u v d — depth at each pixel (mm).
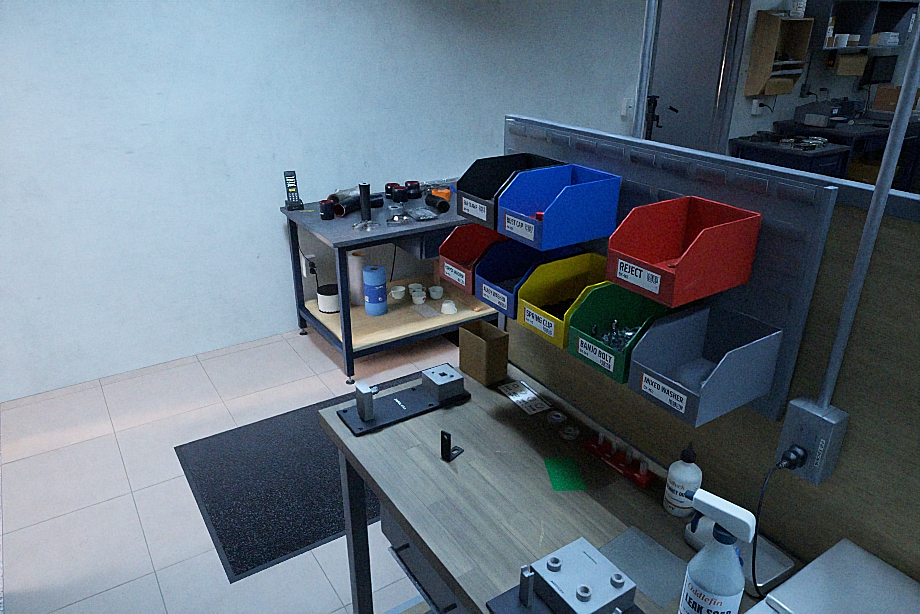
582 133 1358
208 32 3166
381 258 4154
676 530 1208
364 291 3701
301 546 2366
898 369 938
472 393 1641
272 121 3482
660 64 5982
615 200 1271
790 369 1060
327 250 3926
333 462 2810
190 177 3354
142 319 3471
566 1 4241
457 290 4017
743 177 1041
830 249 982
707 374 1132
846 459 1035
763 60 5346
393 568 2283
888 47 5978
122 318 3413
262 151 3509
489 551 1158
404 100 3859
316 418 3114
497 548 1165
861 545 1046
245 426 3057
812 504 1104
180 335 3614
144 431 3019
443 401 1588
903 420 948
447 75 3957
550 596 1028
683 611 982
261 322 3854
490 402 1603
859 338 975
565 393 1616
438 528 1209
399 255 4221
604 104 4734
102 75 2989
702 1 5470
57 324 3251
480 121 4202
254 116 3422
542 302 1346
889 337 938
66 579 2226
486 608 1047
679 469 1214
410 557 1351
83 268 3227
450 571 1116
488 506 1264
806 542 1131
